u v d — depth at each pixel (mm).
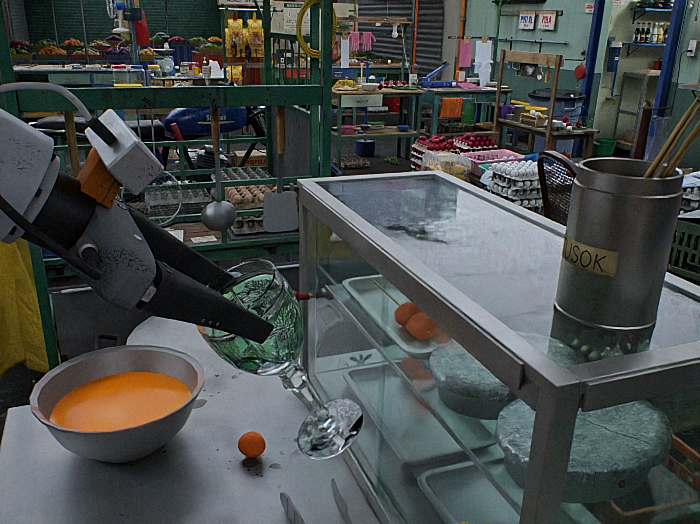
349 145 7473
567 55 7101
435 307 510
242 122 3600
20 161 364
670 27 5699
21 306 2308
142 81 5570
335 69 8038
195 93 1260
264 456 799
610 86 6995
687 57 5668
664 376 407
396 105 8565
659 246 435
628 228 428
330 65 1332
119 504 715
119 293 374
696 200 3277
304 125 2787
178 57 14715
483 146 5041
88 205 405
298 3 8044
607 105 7068
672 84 5846
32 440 819
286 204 1470
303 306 904
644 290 444
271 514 706
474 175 4694
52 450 801
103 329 1339
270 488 745
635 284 441
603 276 445
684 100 5745
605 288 447
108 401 814
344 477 765
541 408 399
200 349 1097
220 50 11782
